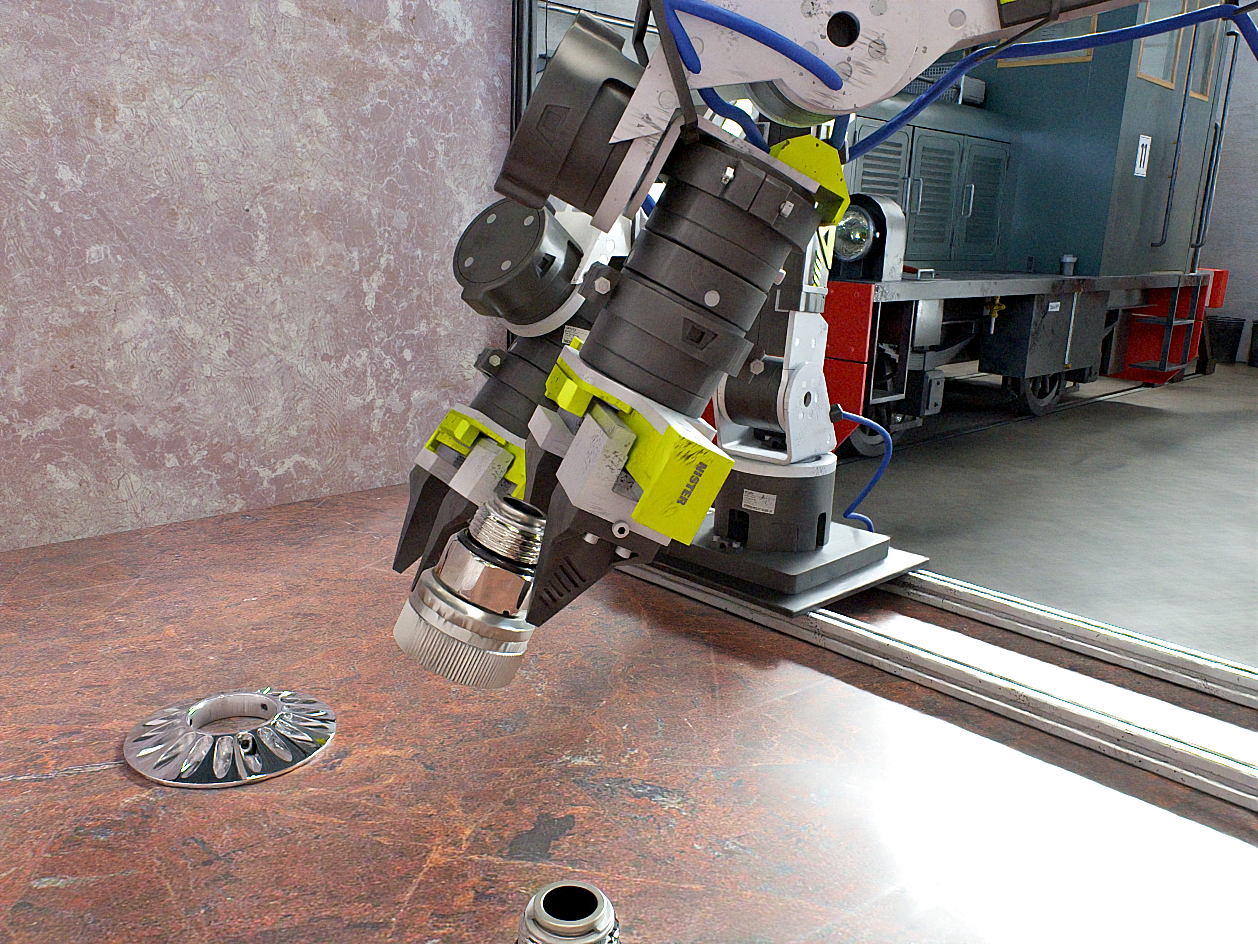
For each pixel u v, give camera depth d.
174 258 0.899
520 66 1.093
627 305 0.391
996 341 5.013
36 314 0.832
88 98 0.827
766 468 0.789
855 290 3.822
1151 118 5.417
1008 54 0.437
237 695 0.593
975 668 0.659
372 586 0.808
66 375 0.856
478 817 0.508
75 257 0.843
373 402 1.067
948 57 5.722
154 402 0.911
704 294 0.389
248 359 0.963
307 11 0.938
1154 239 5.794
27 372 0.835
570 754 0.571
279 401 0.993
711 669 0.686
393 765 0.551
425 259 1.077
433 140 1.056
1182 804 0.548
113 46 0.833
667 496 0.338
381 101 1.007
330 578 0.821
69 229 0.836
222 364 0.947
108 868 0.457
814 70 0.360
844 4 0.362
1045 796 0.550
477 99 1.083
